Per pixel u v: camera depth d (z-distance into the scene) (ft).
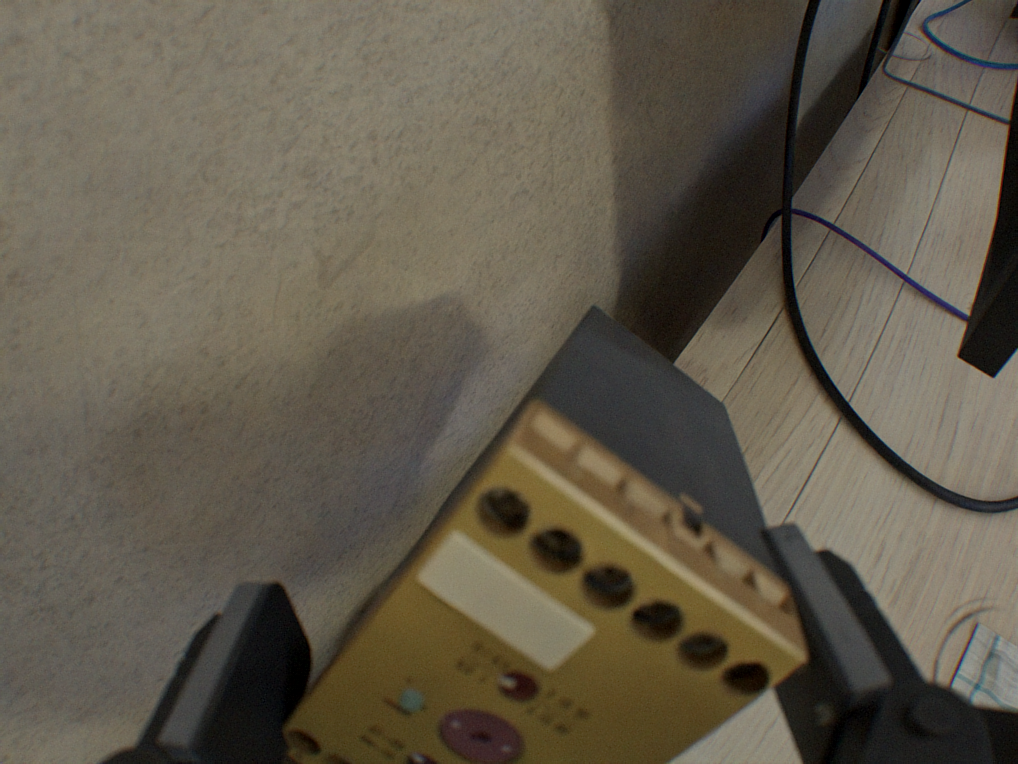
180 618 0.772
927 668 0.726
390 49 0.610
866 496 0.895
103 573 0.625
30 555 0.529
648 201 1.313
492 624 0.227
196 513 0.716
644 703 0.225
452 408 1.092
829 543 0.868
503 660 0.234
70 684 0.640
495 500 0.232
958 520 0.834
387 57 0.613
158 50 0.419
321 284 0.712
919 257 1.133
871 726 0.186
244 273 0.616
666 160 1.285
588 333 0.416
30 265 0.419
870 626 0.232
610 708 0.230
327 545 0.987
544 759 0.246
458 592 0.226
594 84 0.936
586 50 0.873
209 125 0.498
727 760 0.725
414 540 1.227
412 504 1.148
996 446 0.883
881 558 0.835
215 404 0.667
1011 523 0.807
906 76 1.507
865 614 0.240
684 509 0.256
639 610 0.244
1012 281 0.502
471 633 0.233
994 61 1.511
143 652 0.735
